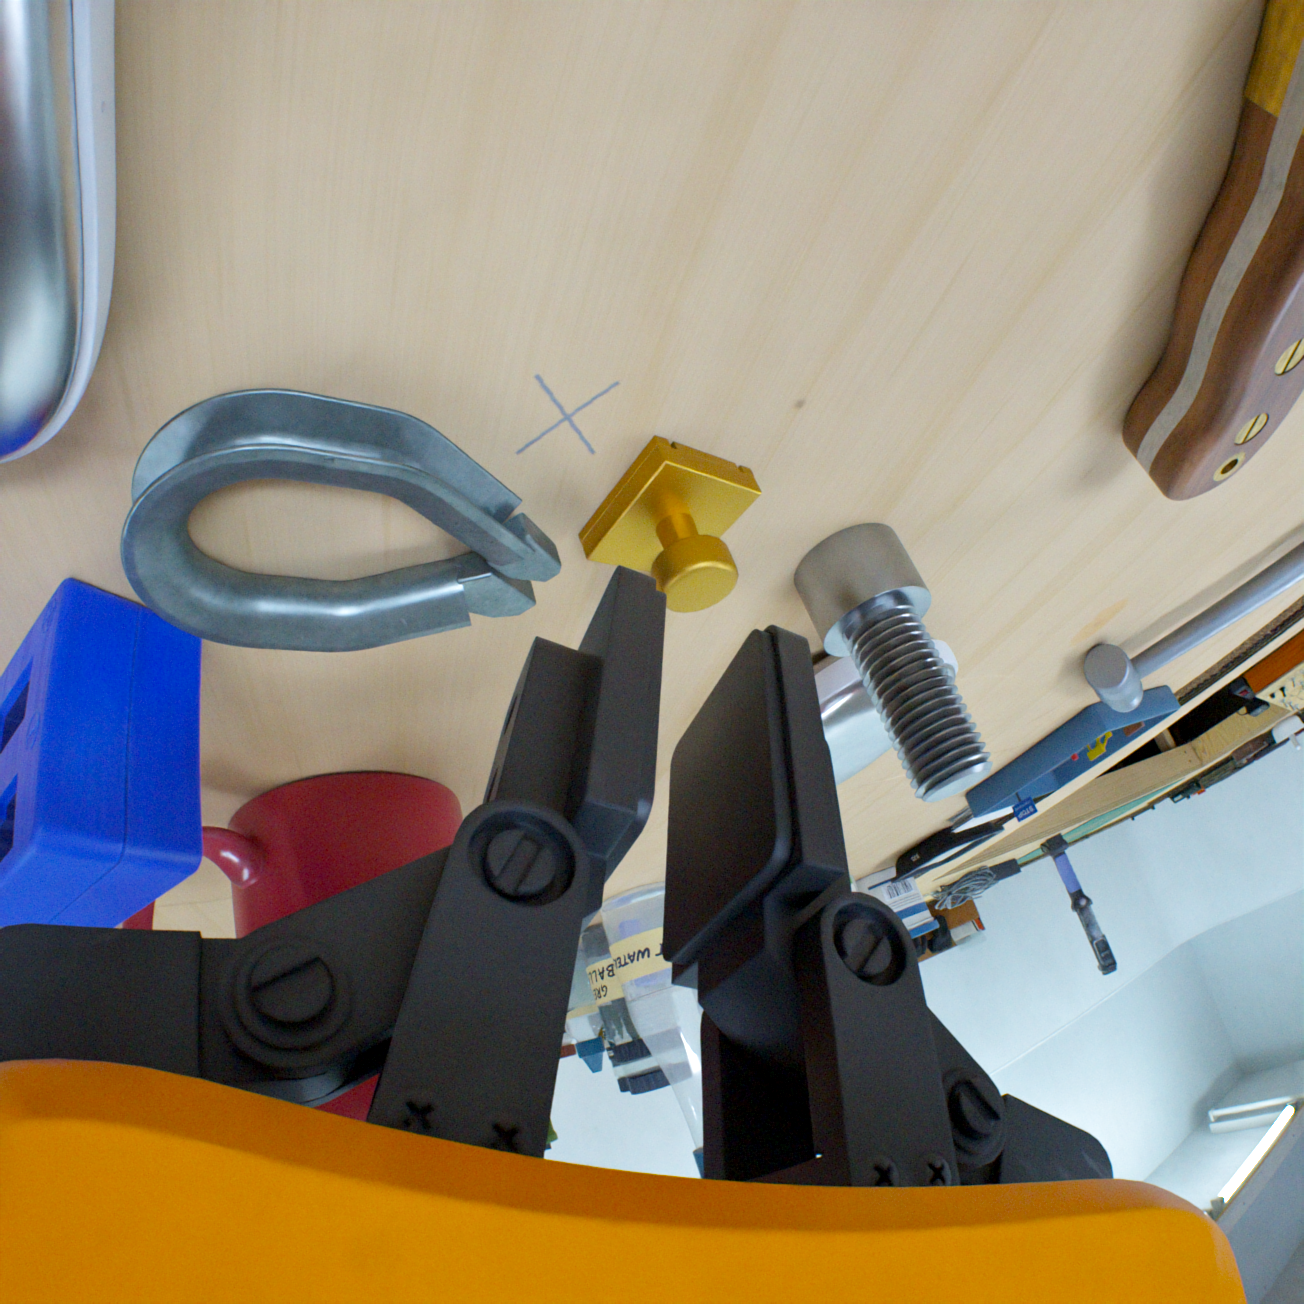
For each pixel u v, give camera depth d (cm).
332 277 8.1
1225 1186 150.1
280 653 14.4
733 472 13.6
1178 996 232.0
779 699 8.7
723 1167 6.6
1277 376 11.8
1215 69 7.7
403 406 10.3
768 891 7.3
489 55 6.3
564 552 14.7
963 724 15.2
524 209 8.2
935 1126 5.5
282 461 8.8
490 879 5.8
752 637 9.7
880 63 7.4
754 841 7.6
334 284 8.2
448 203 7.8
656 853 38.9
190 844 10.3
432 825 20.9
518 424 11.4
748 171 8.6
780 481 14.8
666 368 11.3
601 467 12.9
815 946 6.6
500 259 8.7
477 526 11.3
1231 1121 181.6
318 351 9.0
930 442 15.1
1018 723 40.8
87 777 9.1
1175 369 13.7
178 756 10.9
